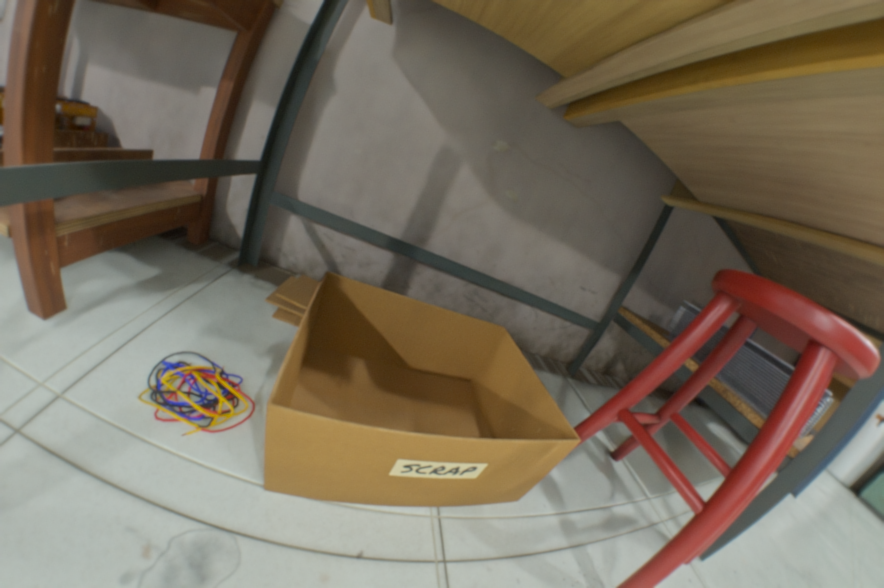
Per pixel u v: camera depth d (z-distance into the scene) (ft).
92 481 0.403
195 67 1.408
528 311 2.723
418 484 0.867
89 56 1.062
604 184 2.322
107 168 0.532
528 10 0.889
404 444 0.745
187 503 0.551
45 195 0.352
